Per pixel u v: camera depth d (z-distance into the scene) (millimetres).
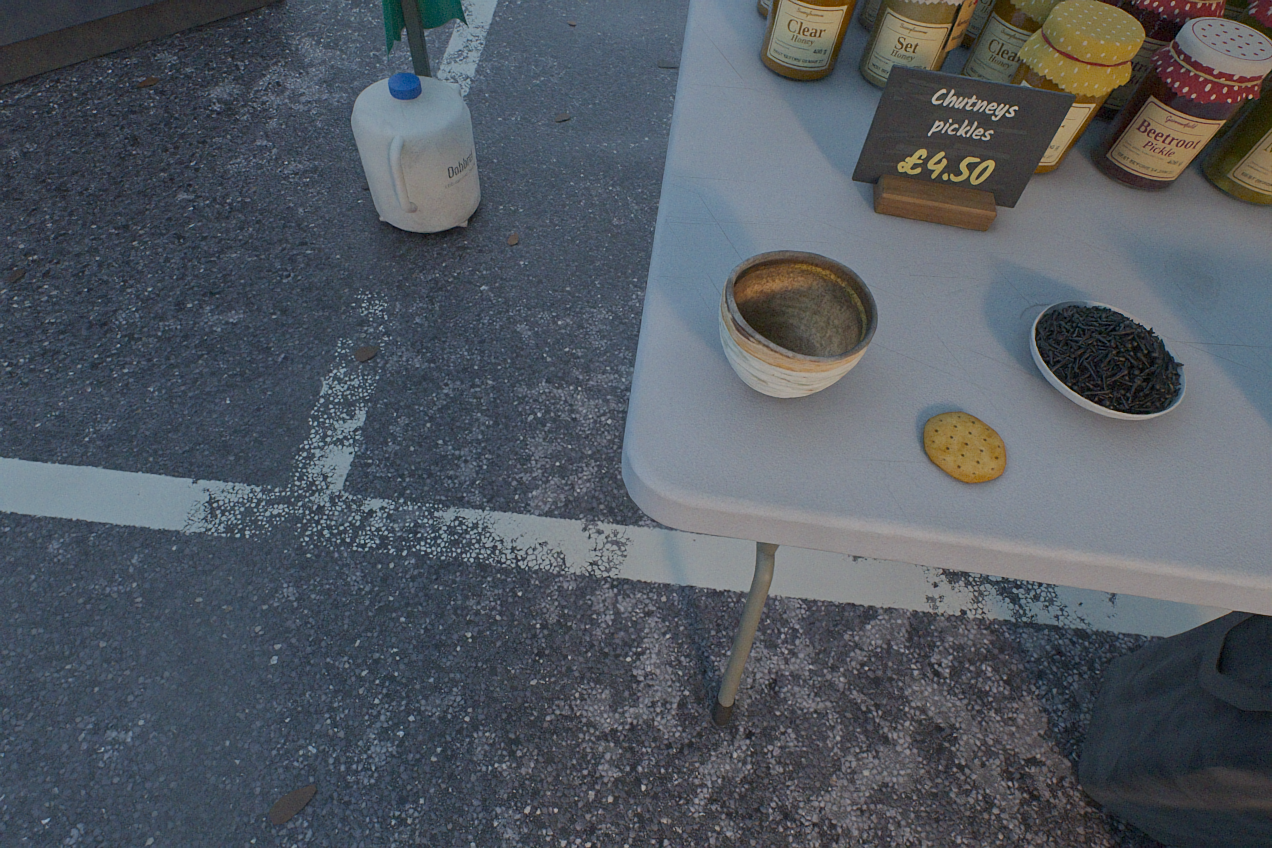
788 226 522
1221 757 771
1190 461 430
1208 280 523
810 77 625
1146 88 539
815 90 625
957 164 521
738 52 650
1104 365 432
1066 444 430
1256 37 510
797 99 615
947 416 429
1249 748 743
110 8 1740
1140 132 547
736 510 393
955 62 669
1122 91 604
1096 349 437
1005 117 492
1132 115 552
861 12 690
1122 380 427
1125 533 399
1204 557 394
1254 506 415
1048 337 456
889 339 467
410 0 1350
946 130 505
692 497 392
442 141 1372
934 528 392
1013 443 427
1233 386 467
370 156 1388
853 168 566
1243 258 540
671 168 550
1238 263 537
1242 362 479
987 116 494
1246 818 801
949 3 557
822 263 414
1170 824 925
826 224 526
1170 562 391
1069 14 508
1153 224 555
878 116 506
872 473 408
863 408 434
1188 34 506
